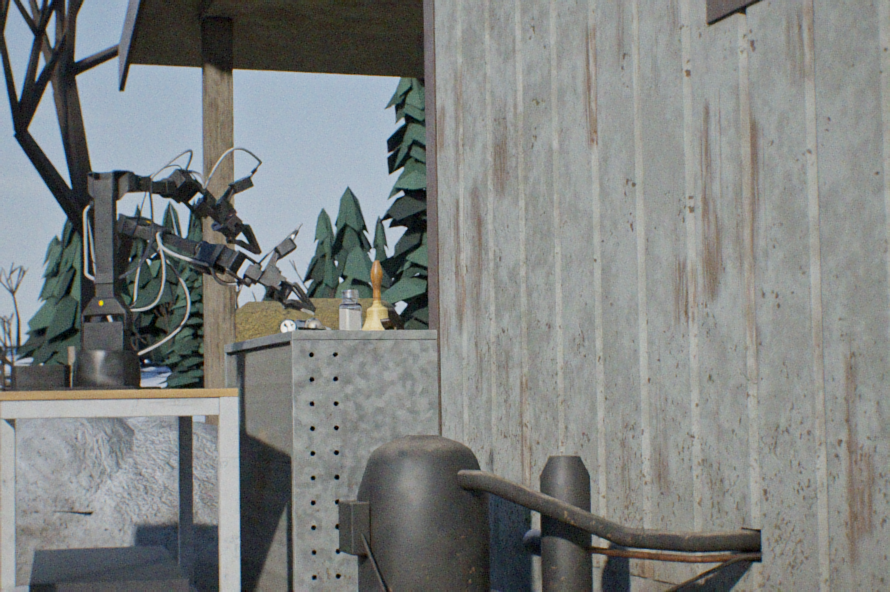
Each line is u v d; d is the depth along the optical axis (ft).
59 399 10.126
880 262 8.548
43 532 15.615
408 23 28.570
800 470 9.307
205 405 10.327
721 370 10.206
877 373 8.572
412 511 10.238
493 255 14.217
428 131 15.842
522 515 13.468
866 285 8.671
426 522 10.228
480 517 10.435
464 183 14.884
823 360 9.102
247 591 13.180
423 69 30.751
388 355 11.227
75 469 15.786
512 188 13.705
